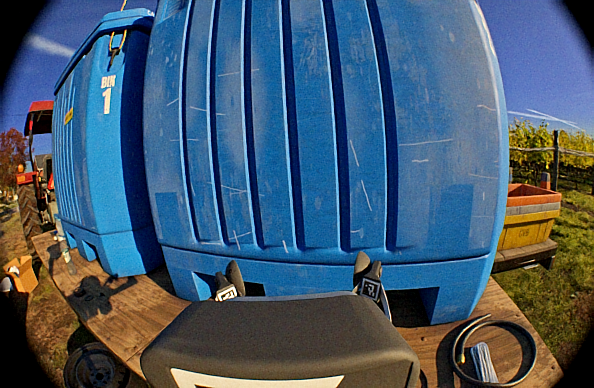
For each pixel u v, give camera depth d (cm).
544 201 59.6
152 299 60.1
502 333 31.3
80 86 55.0
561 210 204.4
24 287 59.7
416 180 38.7
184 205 52.1
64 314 75.6
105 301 51.0
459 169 36.1
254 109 43.5
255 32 40.4
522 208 64.1
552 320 52.1
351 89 38.6
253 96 43.1
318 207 43.9
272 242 47.7
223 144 46.5
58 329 57.1
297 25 38.3
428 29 32.2
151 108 50.3
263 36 40.2
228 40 42.1
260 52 41.1
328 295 5.3
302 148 42.7
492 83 30.8
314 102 40.6
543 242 63.9
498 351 26.6
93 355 47.0
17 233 183.5
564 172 677.6
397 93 36.7
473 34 29.4
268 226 47.2
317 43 38.2
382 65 37.3
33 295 67.5
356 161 40.8
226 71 43.5
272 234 47.3
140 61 66.5
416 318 49.4
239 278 19.4
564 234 131.4
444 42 32.0
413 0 31.3
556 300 64.2
